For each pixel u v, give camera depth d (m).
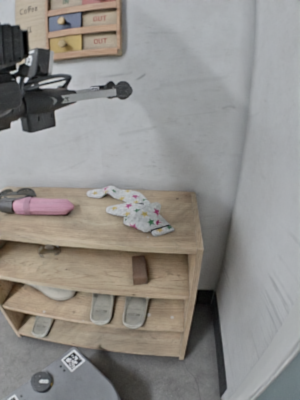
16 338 0.892
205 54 0.603
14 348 0.849
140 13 0.555
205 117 0.695
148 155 0.768
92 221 0.663
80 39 0.581
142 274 0.697
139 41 0.597
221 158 0.755
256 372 0.444
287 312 0.387
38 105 0.343
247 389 0.474
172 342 0.888
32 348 0.864
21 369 0.773
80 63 0.633
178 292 0.677
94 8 0.532
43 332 0.877
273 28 0.434
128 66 0.634
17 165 0.811
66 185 0.840
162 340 0.896
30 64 0.330
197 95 0.664
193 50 0.600
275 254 0.470
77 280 0.706
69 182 0.834
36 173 0.823
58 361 0.691
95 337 0.897
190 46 0.595
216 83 0.642
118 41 0.579
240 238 0.735
